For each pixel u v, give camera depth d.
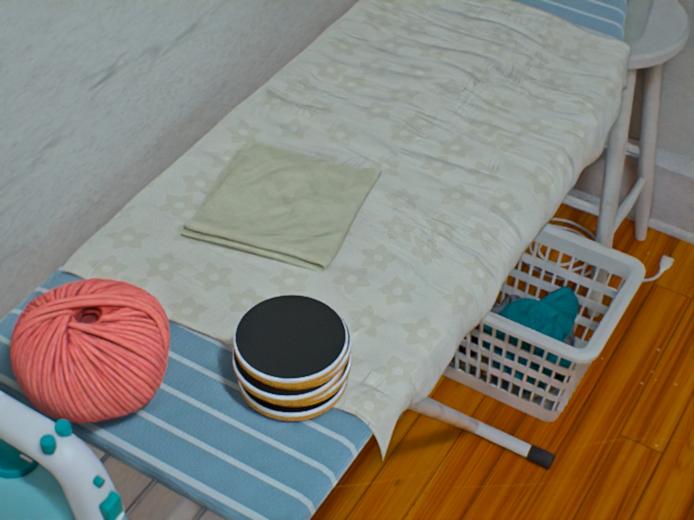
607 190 2.185
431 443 2.128
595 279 2.307
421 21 1.498
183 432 1.016
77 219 1.264
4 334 1.094
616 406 2.200
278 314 1.032
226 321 1.109
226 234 1.179
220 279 1.150
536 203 1.258
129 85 1.254
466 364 2.169
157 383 0.998
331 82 1.396
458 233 1.205
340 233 1.188
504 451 2.118
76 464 0.848
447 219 1.222
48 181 1.192
